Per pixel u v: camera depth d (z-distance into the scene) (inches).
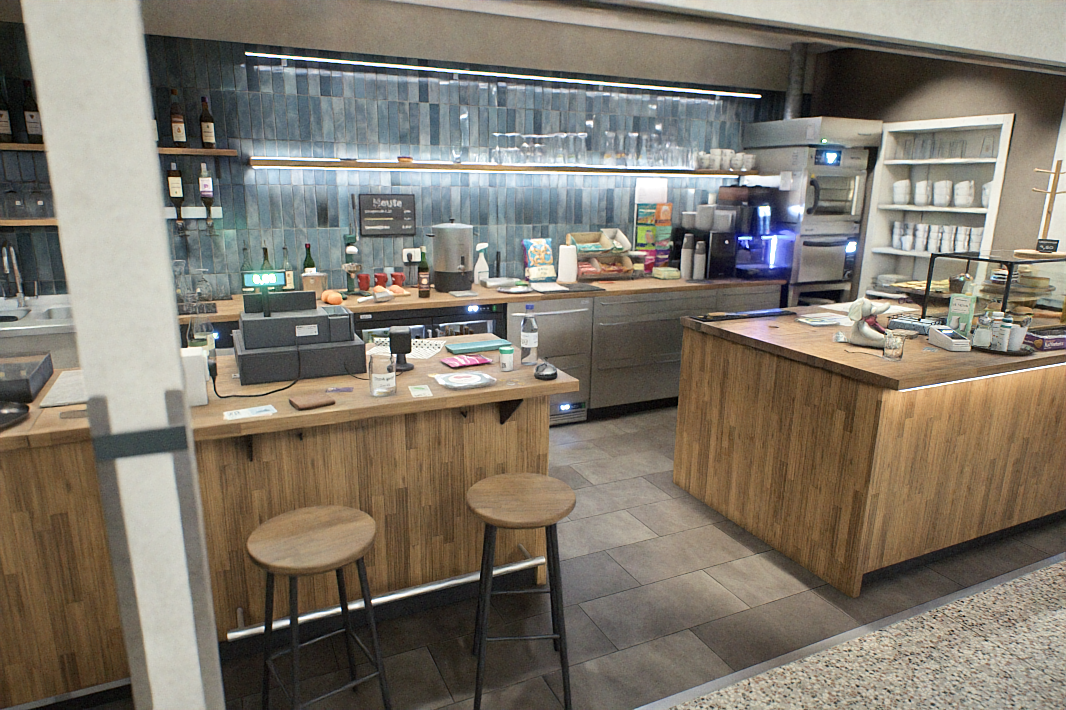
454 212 178.81
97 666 80.35
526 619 100.55
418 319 155.64
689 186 208.23
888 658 93.33
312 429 87.40
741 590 108.47
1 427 71.68
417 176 172.53
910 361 105.03
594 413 186.11
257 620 90.28
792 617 101.88
